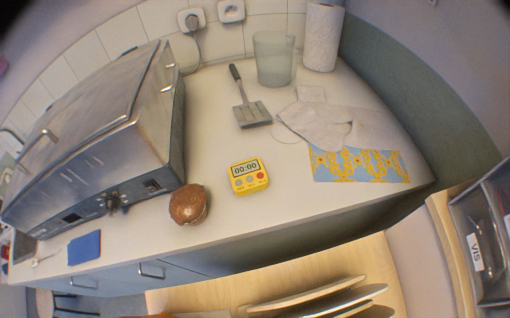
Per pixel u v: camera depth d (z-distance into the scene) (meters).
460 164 0.279
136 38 0.356
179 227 0.348
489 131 0.174
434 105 0.296
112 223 0.357
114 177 0.270
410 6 0.184
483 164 0.214
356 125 0.390
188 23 0.356
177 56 0.480
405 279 0.294
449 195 0.202
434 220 0.205
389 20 0.273
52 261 0.323
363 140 0.402
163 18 0.334
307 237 0.598
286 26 0.465
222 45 0.494
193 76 0.538
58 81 0.307
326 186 0.368
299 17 0.434
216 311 0.312
